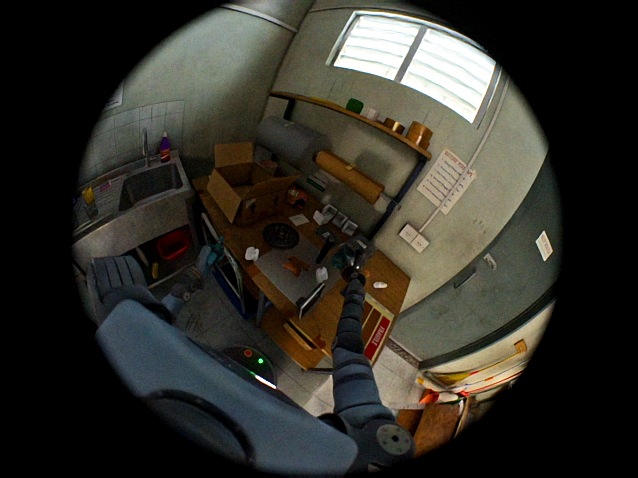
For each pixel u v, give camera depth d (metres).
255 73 0.780
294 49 0.699
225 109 0.874
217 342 0.843
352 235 0.987
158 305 0.105
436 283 0.802
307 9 0.379
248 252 0.613
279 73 0.882
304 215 0.956
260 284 0.564
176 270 0.896
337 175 0.741
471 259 0.619
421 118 0.555
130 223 0.421
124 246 0.422
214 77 0.595
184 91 0.517
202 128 0.847
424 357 1.116
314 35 0.559
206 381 0.053
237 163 0.807
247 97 0.922
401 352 1.226
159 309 0.106
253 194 0.615
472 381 0.624
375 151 0.784
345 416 0.108
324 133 0.921
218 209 0.738
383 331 0.574
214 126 0.915
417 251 0.833
